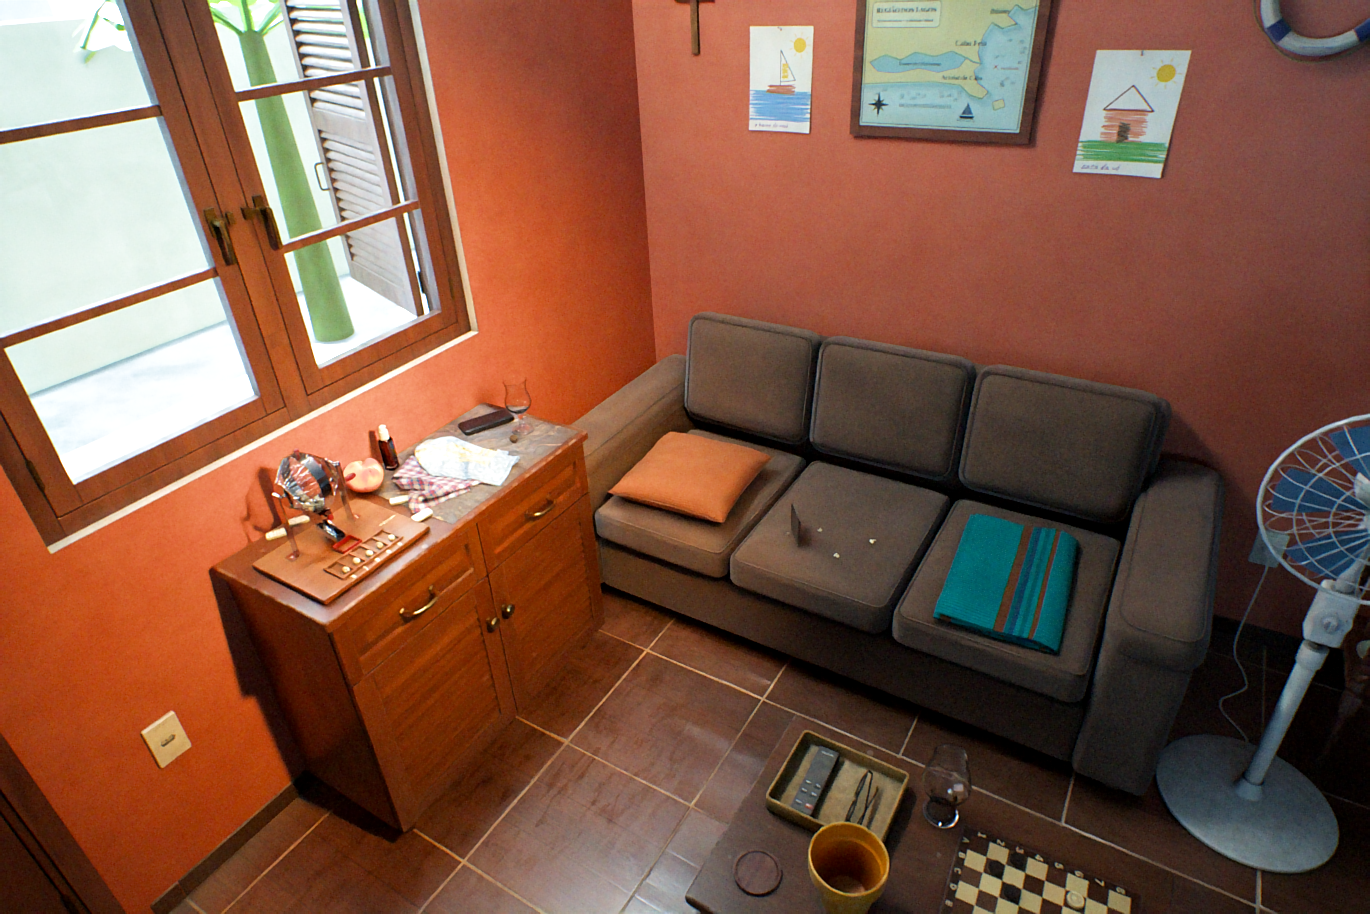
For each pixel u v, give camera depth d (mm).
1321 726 2313
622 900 1986
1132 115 2125
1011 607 2124
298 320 1975
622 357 3149
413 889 2036
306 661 1879
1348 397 2162
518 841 2133
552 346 2772
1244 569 2508
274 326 1926
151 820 1921
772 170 2716
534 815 2196
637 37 2751
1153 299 2297
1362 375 2124
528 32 2348
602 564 2826
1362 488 1618
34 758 1667
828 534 2479
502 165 2383
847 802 1702
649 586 2738
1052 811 2131
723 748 2350
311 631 1780
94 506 1681
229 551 1930
